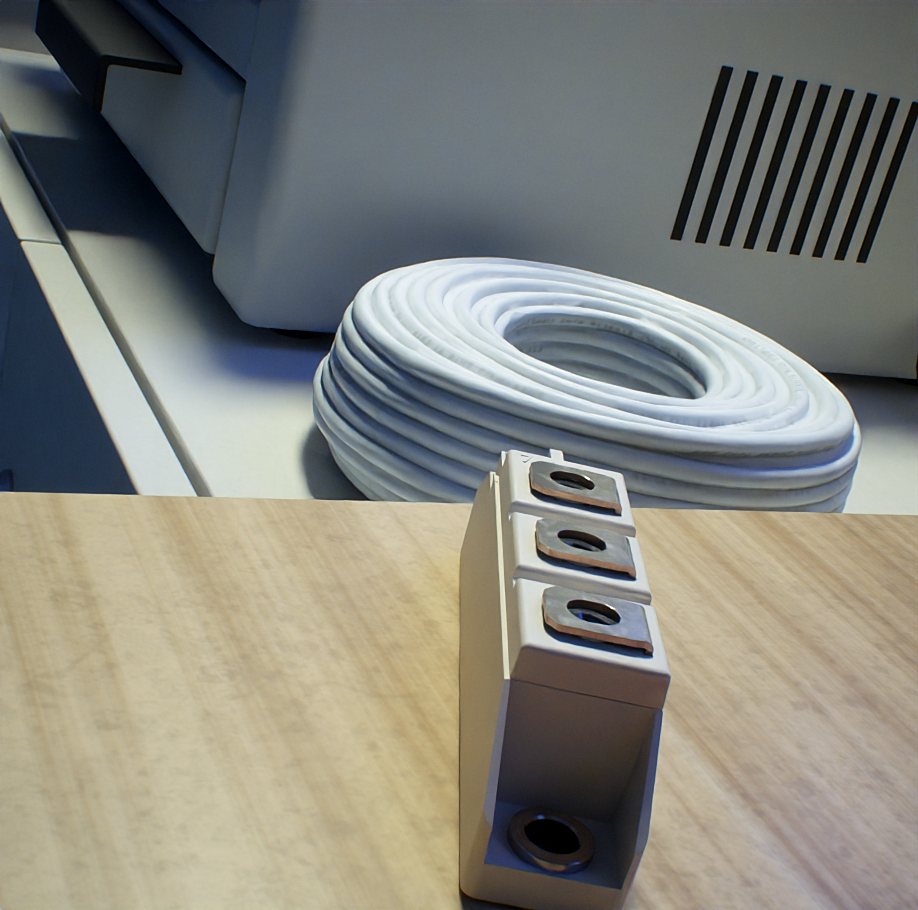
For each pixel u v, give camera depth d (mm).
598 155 577
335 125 530
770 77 592
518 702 185
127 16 693
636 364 515
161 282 599
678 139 588
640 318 515
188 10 631
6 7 954
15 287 618
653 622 194
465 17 531
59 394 537
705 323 524
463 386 413
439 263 520
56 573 226
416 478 421
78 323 547
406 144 544
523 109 556
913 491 585
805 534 309
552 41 548
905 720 247
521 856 181
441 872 185
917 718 249
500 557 213
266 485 456
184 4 637
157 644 215
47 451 551
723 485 414
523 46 545
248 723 203
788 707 242
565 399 414
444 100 542
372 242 556
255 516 259
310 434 498
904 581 299
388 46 525
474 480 414
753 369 489
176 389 506
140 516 249
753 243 625
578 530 210
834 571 295
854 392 686
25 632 210
